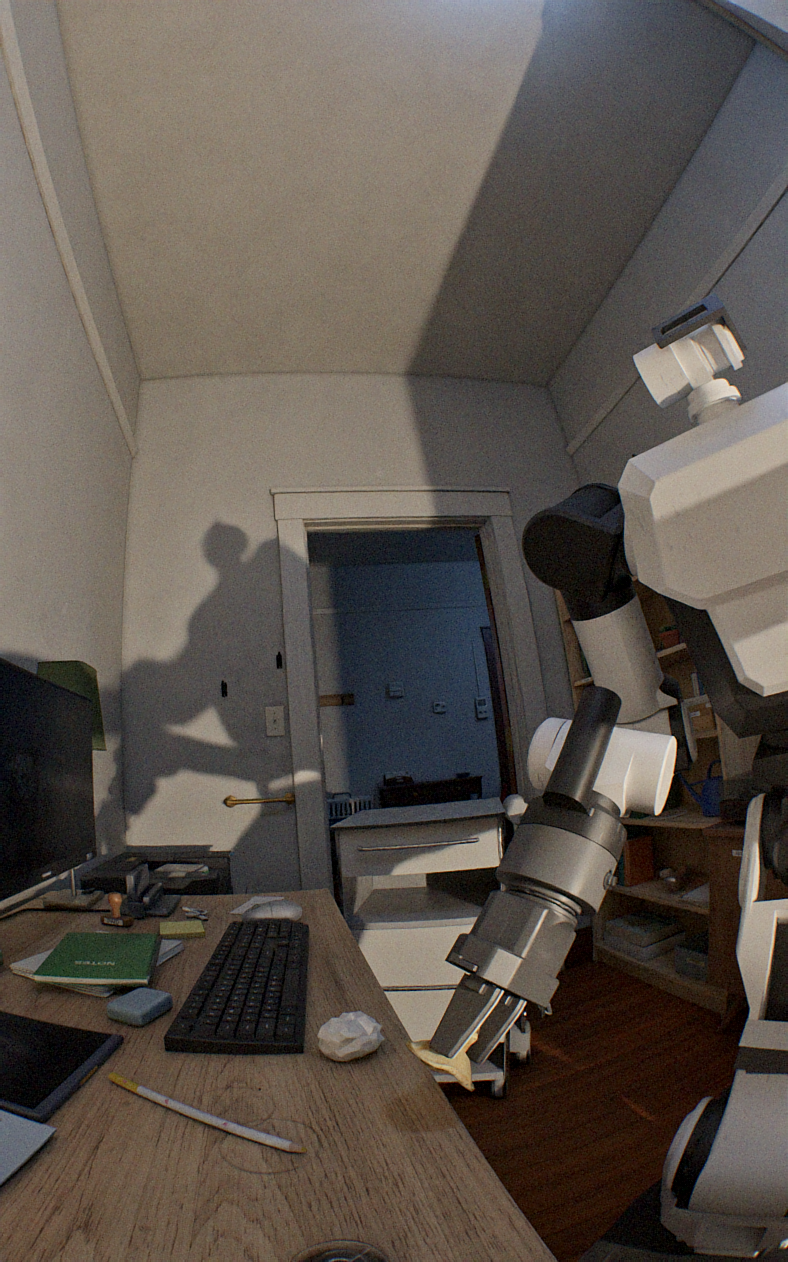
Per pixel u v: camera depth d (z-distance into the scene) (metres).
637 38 0.789
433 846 1.217
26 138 0.851
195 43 0.953
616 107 1.080
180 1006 0.501
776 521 0.327
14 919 0.791
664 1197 0.192
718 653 0.393
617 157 1.284
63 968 0.536
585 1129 0.737
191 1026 0.416
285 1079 0.343
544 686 2.146
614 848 0.325
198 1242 0.140
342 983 0.564
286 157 1.405
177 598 2.146
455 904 1.295
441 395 2.572
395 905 1.369
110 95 1.076
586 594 0.547
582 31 0.829
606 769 0.358
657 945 1.481
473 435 2.509
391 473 2.399
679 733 0.517
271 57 1.030
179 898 1.024
